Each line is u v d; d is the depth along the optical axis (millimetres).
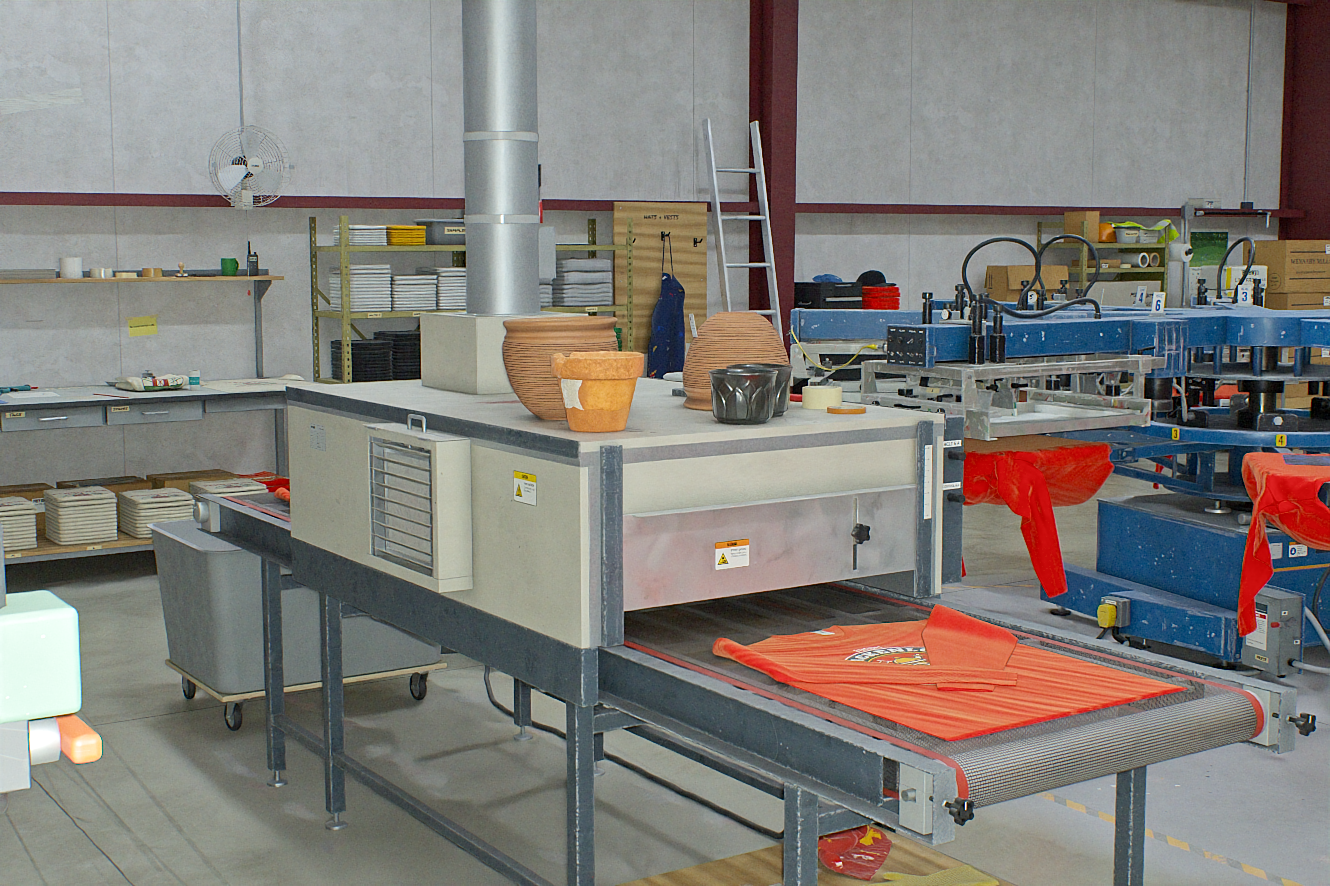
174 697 6157
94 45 8728
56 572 8495
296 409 4671
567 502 3457
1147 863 4498
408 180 9764
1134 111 13058
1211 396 6746
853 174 11579
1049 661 3352
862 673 3240
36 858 4550
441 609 3983
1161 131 13248
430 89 9788
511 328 3786
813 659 3351
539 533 3563
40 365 8725
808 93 11303
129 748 5538
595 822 4824
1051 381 6504
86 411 8037
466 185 4593
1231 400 7435
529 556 3606
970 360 5907
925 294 6083
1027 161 12477
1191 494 6859
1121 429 7144
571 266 9911
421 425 4003
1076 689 3141
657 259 10501
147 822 4831
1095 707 3028
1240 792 5075
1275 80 13953
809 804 2953
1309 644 6606
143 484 8672
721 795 5057
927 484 3911
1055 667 3304
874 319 7202
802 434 3713
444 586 3798
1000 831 4744
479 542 3797
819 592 4098
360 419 4308
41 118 8617
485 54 4500
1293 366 7143
